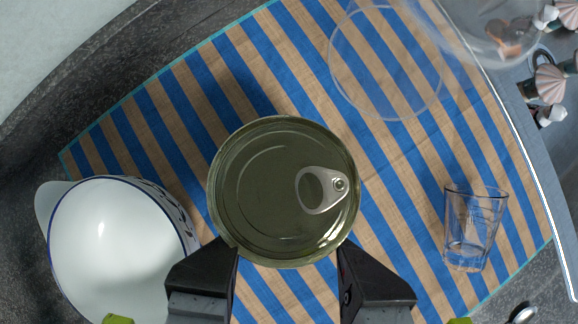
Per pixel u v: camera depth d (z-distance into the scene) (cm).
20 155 22.8
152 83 24.7
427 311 24.5
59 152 24.7
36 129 21.6
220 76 24.6
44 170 24.8
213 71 24.6
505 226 24.5
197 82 24.6
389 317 10.4
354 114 24.6
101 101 24.8
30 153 23.9
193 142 24.6
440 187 24.5
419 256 24.5
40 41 16.1
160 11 20.0
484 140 24.5
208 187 13.6
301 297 24.5
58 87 19.4
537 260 24.6
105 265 23.0
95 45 18.8
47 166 24.8
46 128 22.7
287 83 24.6
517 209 24.5
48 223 18.3
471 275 24.5
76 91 21.6
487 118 24.6
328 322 24.5
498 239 24.5
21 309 24.8
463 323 10.1
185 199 24.6
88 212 22.0
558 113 28.9
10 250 24.8
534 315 24.6
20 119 18.9
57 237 19.1
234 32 24.7
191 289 10.3
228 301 10.8
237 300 24.6
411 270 24.5
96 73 21.5
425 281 24.5
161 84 24.7
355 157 24.6
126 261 23.7
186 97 24.6
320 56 24.6
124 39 20.2
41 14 14.3
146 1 18.8
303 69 24.6
